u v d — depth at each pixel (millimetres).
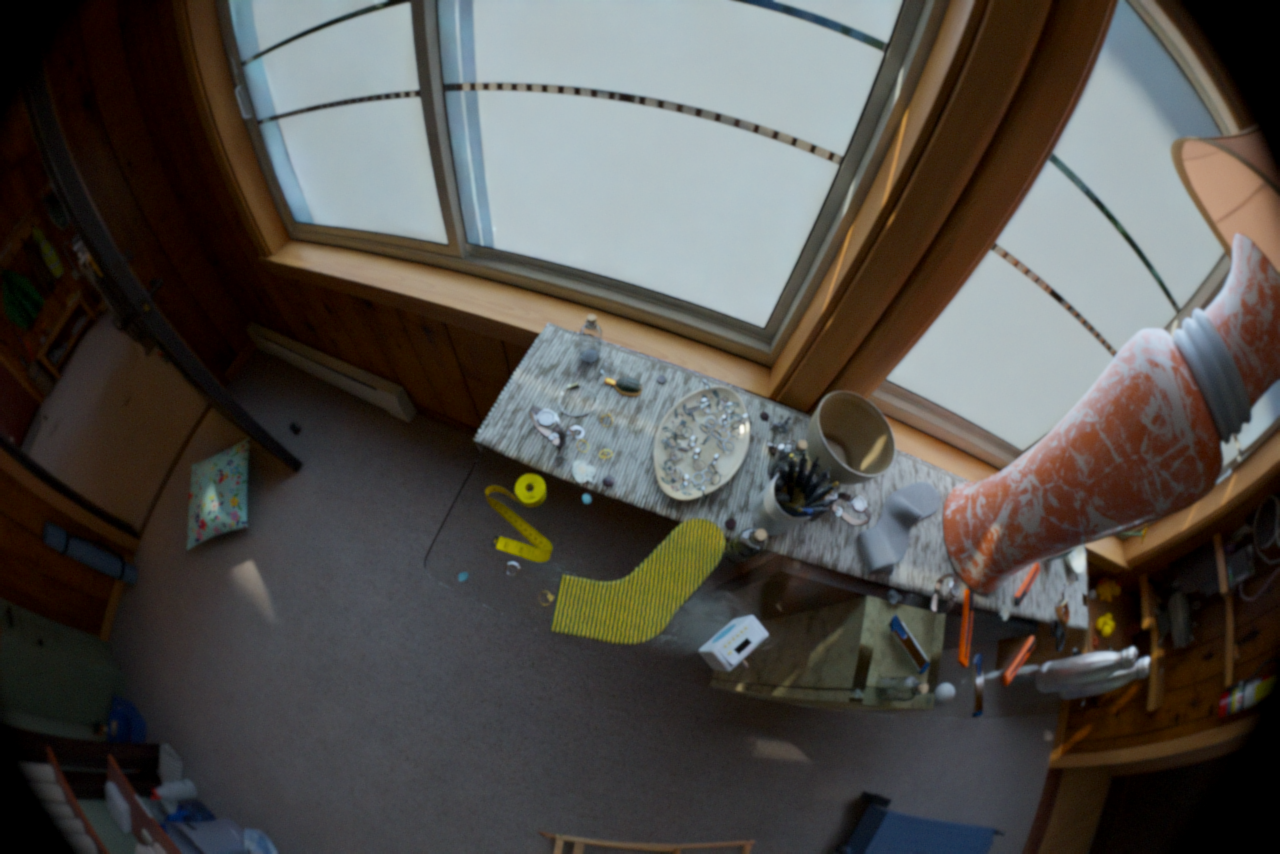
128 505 981
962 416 769
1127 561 633
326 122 597
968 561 555
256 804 560
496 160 672
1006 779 774
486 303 855
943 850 557
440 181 699
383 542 1222
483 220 813
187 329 1101
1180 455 150
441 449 1433
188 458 1208
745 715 1053
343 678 952
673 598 535
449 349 1043
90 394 1194
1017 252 432
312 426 1407
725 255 711
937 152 303
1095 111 164
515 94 542
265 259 920
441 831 735
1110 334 396
